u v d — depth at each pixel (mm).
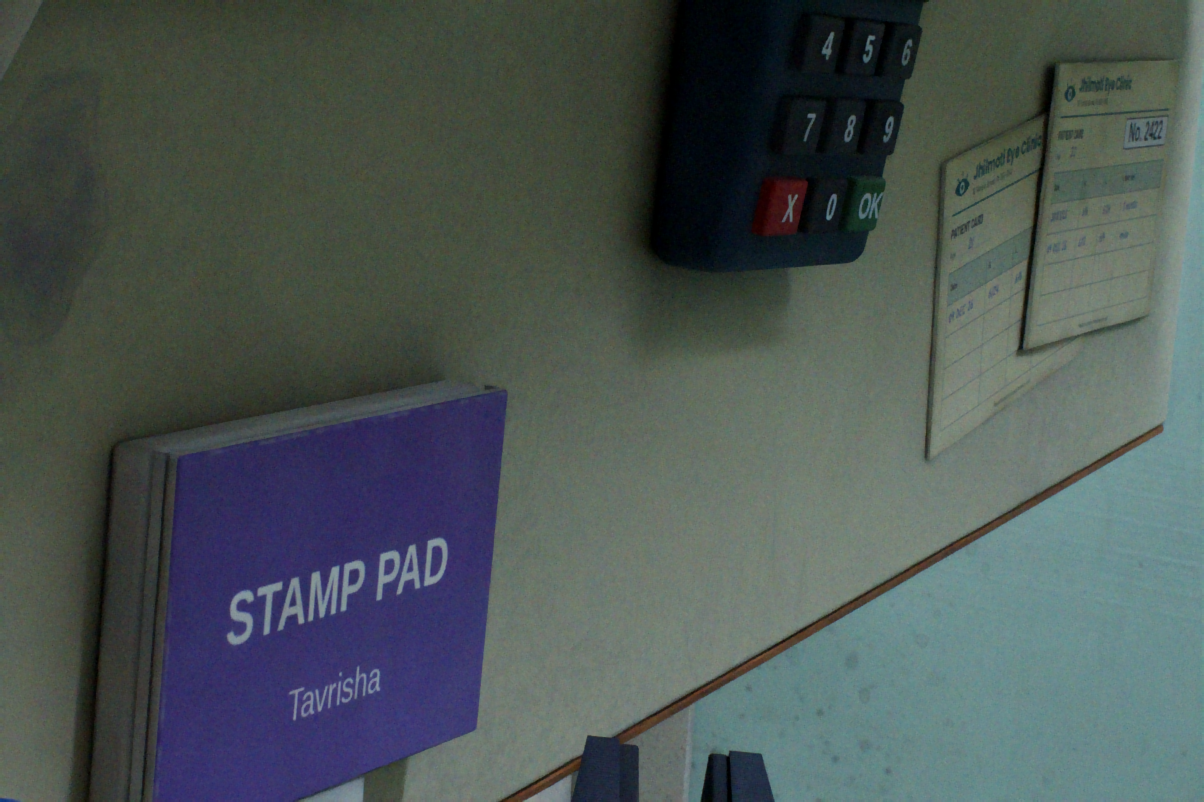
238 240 530
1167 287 1024
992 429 892
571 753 679
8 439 482
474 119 595
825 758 2311
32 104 473
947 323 840
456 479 583
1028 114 875
